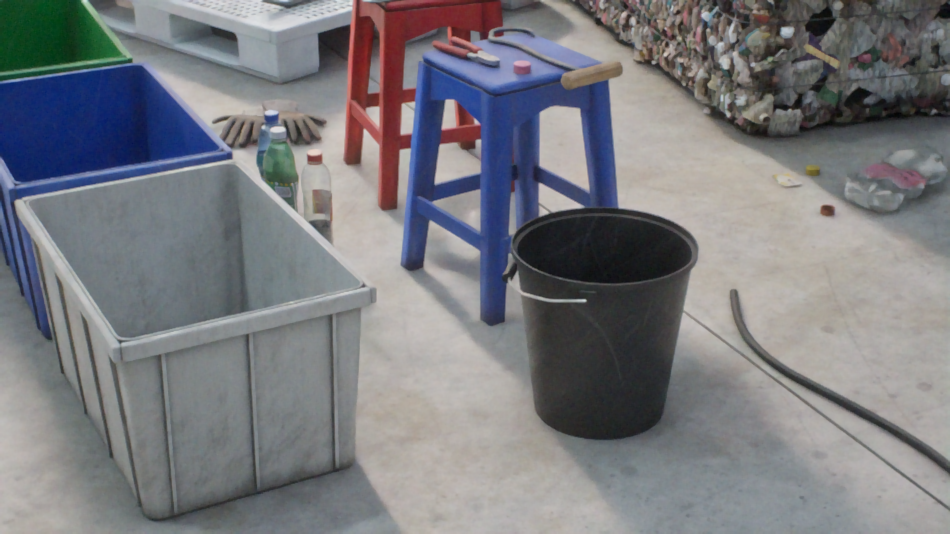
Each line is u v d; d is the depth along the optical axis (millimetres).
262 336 2219
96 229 2645
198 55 4309
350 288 2322
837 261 3088
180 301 2765
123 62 3274
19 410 2570
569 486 2357
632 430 2481
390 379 2660
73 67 3234
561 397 2461
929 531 2247
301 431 2328
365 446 2464
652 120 3842
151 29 4417
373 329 2829
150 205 2678
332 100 3989
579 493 2340
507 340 2788
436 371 2685
